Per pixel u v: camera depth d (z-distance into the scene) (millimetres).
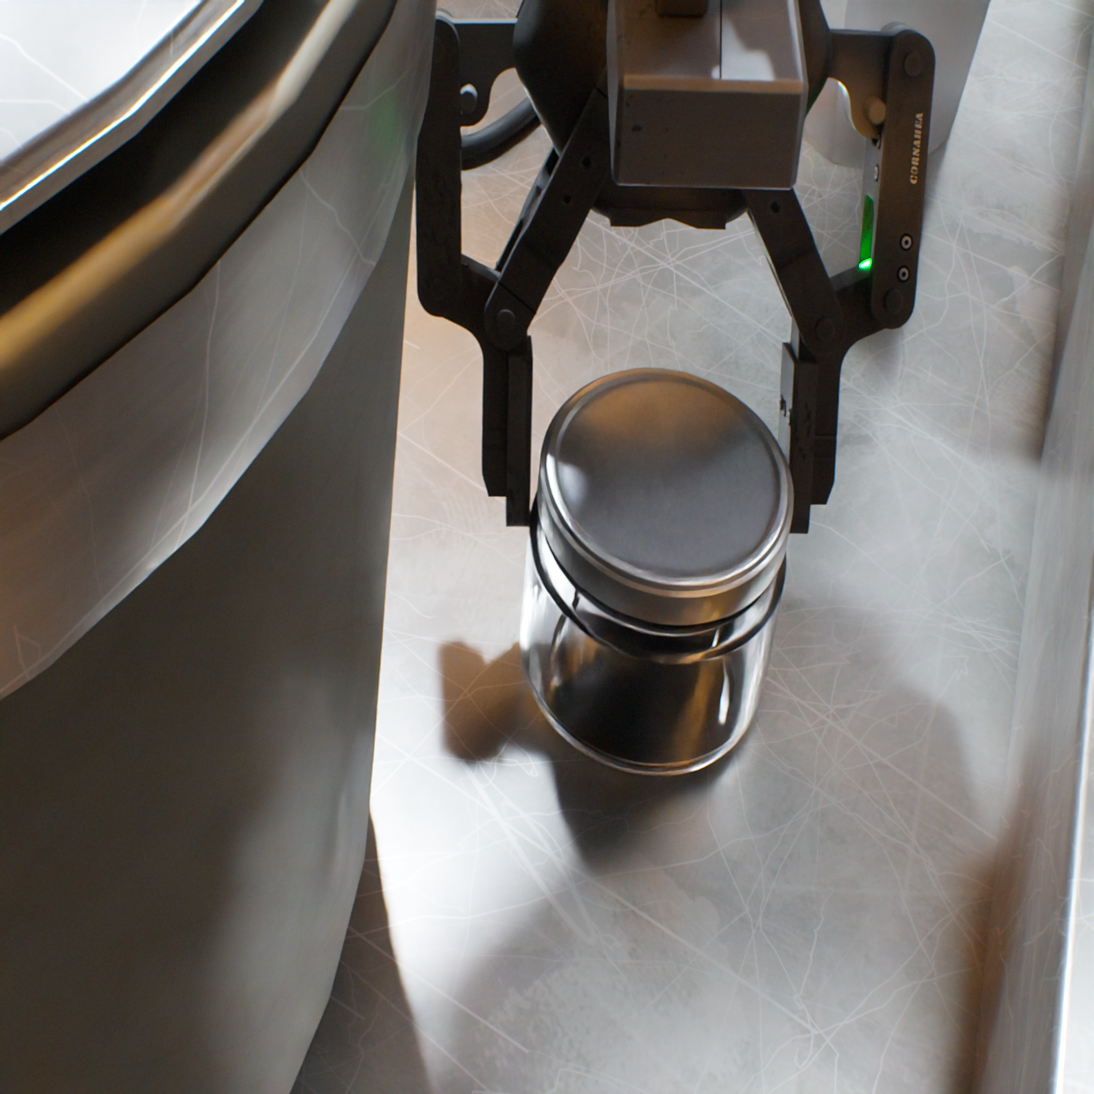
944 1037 532
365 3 331
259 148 306
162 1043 385
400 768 564
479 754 569
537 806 561
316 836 428
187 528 318
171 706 339
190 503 315
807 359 563
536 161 721
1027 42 791
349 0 327
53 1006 347
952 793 578
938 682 601
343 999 520
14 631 292
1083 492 531
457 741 571
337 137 324
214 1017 402
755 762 577
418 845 550
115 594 309
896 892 556
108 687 321
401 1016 519
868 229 570
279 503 349
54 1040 352
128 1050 375
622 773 570
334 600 395
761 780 574
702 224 551
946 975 543
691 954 538
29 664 299
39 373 278
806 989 536
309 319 331
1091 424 543
